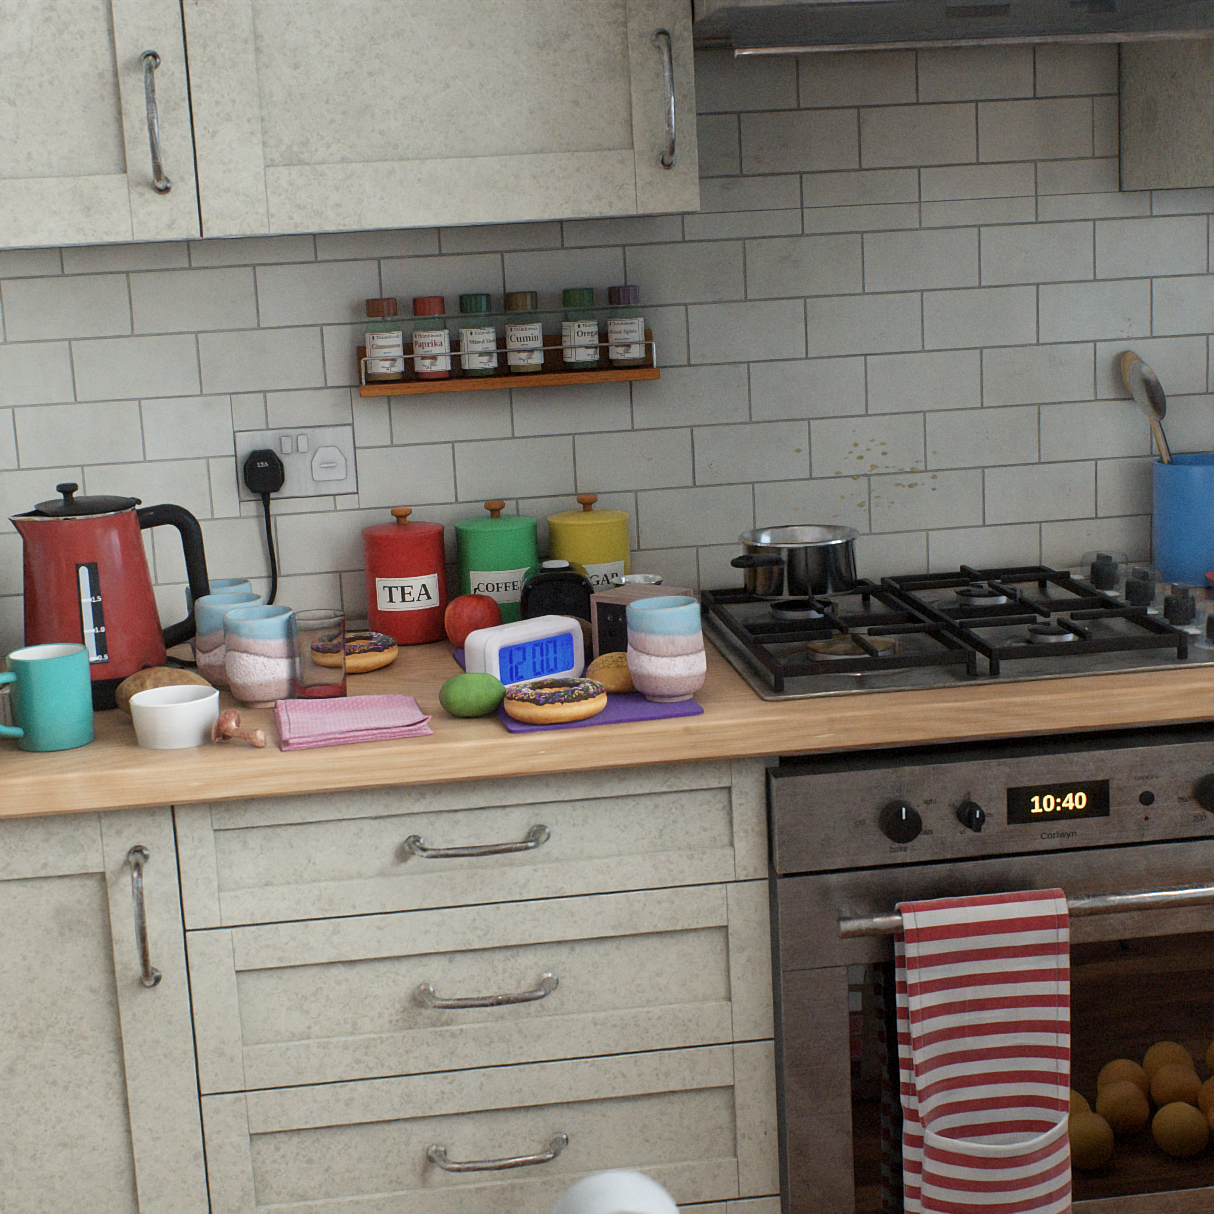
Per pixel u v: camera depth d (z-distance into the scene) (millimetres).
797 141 2560
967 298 2623
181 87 2148
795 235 2583
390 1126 2127
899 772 2089
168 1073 2079
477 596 2429
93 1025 2069
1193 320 2665
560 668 2205
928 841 2107
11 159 2147
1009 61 2575
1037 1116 2110
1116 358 2661
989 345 2638
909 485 2657
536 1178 2153
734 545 2643
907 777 2091
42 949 2048
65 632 2229
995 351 2640
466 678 2100
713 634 2440
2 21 2122
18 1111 2075
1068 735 2209
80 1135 2088
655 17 2195
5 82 2133
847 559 2444
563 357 2539
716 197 2561
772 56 2042
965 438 2656
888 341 2620
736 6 2066
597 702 2056
